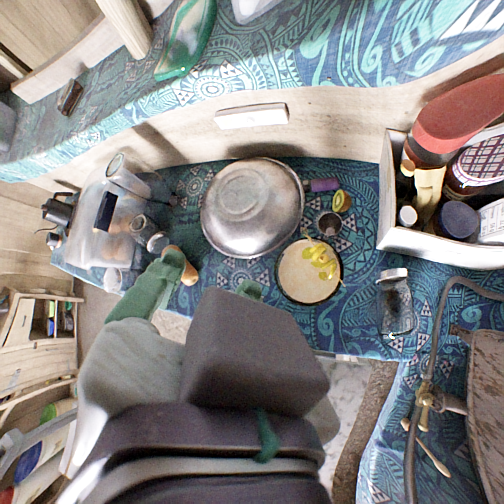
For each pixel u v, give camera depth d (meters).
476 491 0.323
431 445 0.341
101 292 2.006
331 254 0.361
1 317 1.383
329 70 0.216
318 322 0.487
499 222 0.237
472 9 0.172
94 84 0.432
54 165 0.583
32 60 1.586
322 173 0.530
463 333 0.320
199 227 0.633
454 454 0.331
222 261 0.592
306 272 0.372
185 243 0.643
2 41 1.505
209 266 0.603
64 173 0.748
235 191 0.505
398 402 0.383
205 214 0.539
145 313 0.094
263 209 0.474
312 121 0.404
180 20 0.311
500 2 0.172
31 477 1.734
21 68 0.618
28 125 0.606
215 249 0.605
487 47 0.218
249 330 0.053
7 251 1.510
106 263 0.775
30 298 1.460
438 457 0.337
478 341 0.280
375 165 0.482
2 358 1.366
